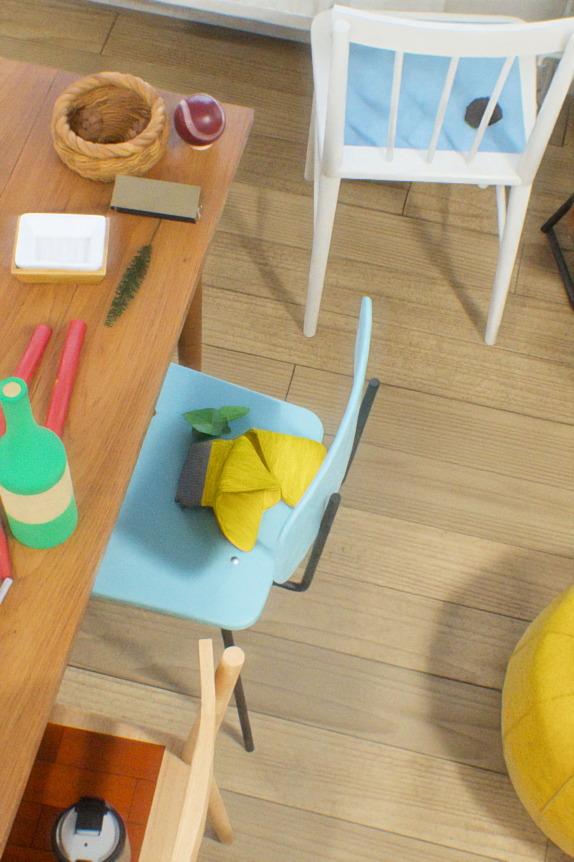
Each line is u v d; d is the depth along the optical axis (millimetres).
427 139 2375
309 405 2619
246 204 2872
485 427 2603
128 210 1887
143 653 2351
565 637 2030
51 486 1515
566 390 2651
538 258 2817
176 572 1940
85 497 1671
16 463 1483
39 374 1762
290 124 2992
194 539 1967
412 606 2408
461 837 2202
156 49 3100
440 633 2383
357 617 2395
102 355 1780
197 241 1881
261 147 2955
